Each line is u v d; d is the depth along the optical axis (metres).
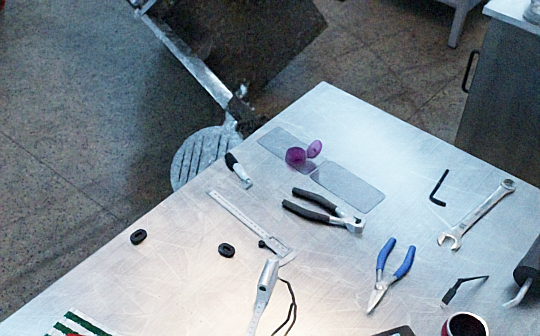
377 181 1.326
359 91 2.826
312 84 2.855
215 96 1.846
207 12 2.323
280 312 1.106
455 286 1.098
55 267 2.146
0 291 2.077
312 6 2.576
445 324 0.974
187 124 2.655
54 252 2.189
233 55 2.511
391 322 1.096
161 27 2.081
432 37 3.128
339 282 1.151
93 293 1.126
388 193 1.303
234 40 2.468
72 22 3.164
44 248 2.200
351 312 1.108
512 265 1.183
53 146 2.550
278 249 1.191
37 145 2.553
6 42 3.037
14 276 2.118
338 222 1.236
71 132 2.609
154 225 1.235
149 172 2.460
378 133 1.429
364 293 1.135
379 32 3.150
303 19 2.593
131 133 2.611
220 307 1.110
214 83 1.884
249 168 1.346
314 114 1.470
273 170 1.343
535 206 1.286
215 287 1.139
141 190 2.394
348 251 1.199
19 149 2.535
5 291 2.077
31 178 2.427
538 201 1.295
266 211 1.264
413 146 1.401
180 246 1.201
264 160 1.363
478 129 1.980
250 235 1.222
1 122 2.644
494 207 1.282
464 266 1.180
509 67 1.801
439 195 1.302
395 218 1.257
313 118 1.460
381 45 3.073
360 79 2.886
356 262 1.182
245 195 1.293
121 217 2.302
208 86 1.873
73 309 1.098
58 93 2.780
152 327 1.081
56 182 2.415
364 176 1.336
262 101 2.767
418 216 1.262
